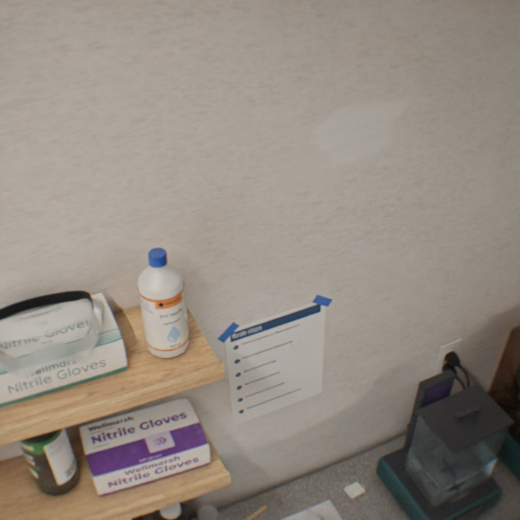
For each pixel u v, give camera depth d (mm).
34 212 894
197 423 1130
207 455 1112
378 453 1619
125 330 1015
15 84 783
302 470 1573
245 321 1198
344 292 1276
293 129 1016
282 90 968
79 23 779
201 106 923
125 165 920
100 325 925
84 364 897
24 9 736
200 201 1012
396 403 1594
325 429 1514
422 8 994
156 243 1018
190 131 938
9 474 1091
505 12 1072
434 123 1141
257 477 1502
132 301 1058
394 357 1477
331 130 1047
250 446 1419
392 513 1466
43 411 868
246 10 871
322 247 1183
